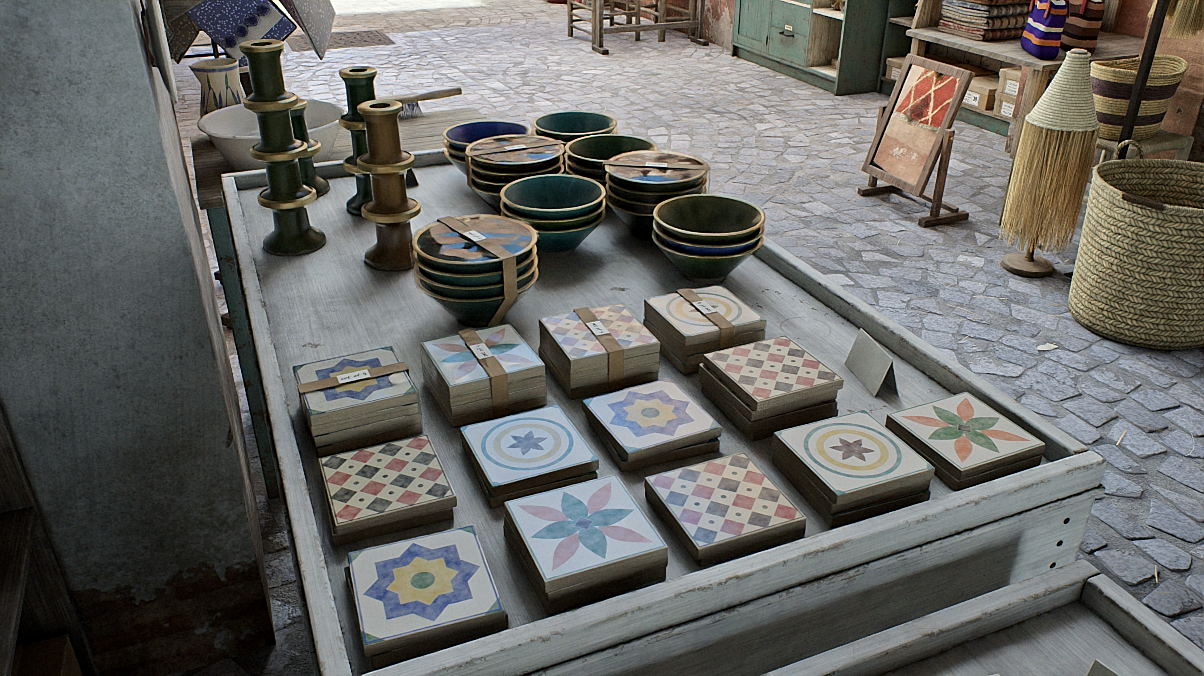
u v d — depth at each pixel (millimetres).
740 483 744
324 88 5492
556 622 613
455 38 6854
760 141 4548
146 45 1336
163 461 1461
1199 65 3029
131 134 1237
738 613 662
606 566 646
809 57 5512
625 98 5291
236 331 1883
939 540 723
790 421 839
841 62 5235
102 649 1578
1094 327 2767
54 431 1370
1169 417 2390
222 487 1521
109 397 1382
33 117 1183
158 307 1350
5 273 1247
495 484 743
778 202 3786
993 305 2956
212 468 1499
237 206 1299
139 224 1288
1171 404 2442
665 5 6611
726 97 5309
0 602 1178
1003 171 4136
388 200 1134
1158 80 2915
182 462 1474
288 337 1006
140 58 1203
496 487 741
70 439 1385
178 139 1780
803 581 682
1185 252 2517
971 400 853
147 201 1280
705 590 642
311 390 823
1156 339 2669
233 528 1568
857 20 5153
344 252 1212
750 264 1178
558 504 703
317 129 1789
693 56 6288
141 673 1630
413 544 680
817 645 725
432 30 7138
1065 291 3047
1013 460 783
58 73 1173
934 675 652
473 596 633
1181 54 3076
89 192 1246
